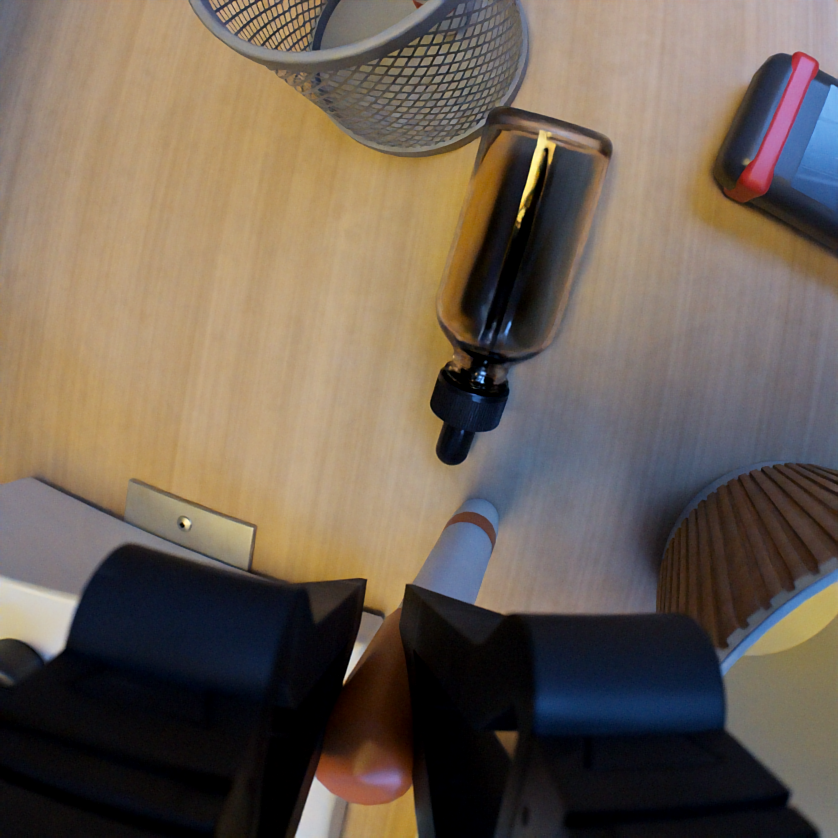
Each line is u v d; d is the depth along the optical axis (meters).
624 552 0.189
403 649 0.101
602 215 0.211
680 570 0.139
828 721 0.126
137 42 0.270
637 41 0.218
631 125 0.214
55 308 0.257
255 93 0.250
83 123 0.270
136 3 0.275
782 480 0.145
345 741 0.077
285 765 0.066
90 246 0.258
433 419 0.212
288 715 0.076
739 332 0.193
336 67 0.139
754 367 0.190
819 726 0.126
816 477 0.137
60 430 0.247
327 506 0.215
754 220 0.198
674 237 0.204
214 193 0.247
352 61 0.137
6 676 0.140
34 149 0.276
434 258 0.222
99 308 0.252
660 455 0.192
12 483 0.228
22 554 0.178
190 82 0.259
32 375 0.255
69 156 0.269
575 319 0.207
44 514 0.212
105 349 0.248
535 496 0.199
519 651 0.052
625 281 0.205
